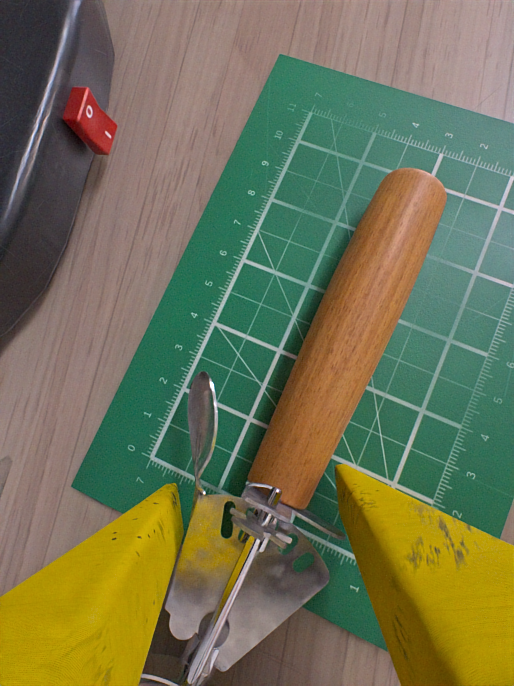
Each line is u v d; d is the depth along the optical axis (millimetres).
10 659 67
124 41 193
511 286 155
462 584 72
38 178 145
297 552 124
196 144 180
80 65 155
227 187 173
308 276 163
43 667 65
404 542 87
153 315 166
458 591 70
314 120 174
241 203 171
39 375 169
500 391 149
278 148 174
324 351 134
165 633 148
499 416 147
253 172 173
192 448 141
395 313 138
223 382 159
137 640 91
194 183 177
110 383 165
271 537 117
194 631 124
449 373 151
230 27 189
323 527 126
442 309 156
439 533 89
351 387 133
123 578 90
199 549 127
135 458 157
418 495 145
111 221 178
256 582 124
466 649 59
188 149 180
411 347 154
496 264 157
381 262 136
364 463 149
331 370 132
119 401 161
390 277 135
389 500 108
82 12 155
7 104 145
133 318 169
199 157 179
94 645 73
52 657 67
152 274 172
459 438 147
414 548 85
